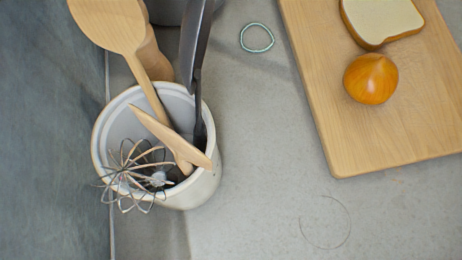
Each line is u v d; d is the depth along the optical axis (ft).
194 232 1.458
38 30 1.123
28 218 0.912
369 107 1.557
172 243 1.445
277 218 1.468
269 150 1.574
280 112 1.638
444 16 1.801
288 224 1.459
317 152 1.565
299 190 1.507
